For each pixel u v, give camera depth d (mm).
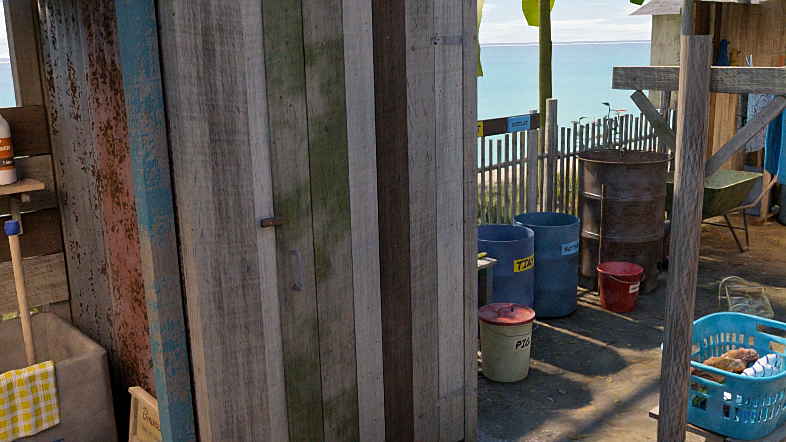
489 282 4126
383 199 2523
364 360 2578
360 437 2622
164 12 1955
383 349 2633
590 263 5169
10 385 2260
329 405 2498
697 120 2086
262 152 2181
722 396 2457
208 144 2046
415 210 2636
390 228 2566
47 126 2821
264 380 2309
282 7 2139
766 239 6410
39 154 2804
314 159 2300
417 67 2537
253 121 2144
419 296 2718
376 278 2557
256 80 2130
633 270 4907
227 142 2094
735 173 6135
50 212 2844
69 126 2652
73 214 2788
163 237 2090
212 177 2070
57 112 2750
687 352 2252
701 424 2554
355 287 2497
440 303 2802
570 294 4709
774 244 6249
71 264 2899
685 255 2178
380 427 2684
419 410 2814
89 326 2890
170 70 1985
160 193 2064
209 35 2007
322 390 2467
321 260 2380
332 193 2369
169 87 2006
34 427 2322
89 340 2553
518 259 4294
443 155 2691
